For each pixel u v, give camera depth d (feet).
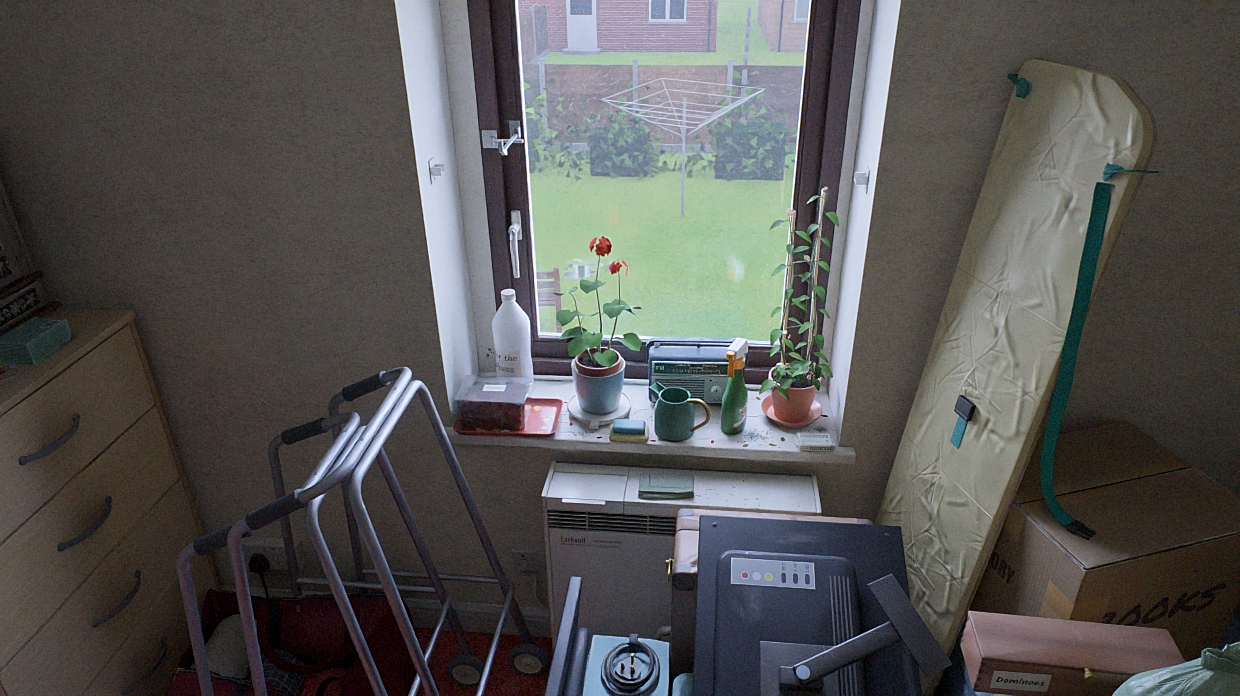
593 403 6.435
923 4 4.724
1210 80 4.760
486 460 6.627
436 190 5.908
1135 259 5.304
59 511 5.567
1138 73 4.781
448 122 6.111
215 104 5.441
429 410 5.760
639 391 6.909
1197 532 4.735
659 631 5.844
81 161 5.738
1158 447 5.455
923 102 4.979
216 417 6.701
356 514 4.671
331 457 5.252
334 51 5.196
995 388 4.988
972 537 5.205
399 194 5.611
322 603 6.956
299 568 7.284
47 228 6.021
